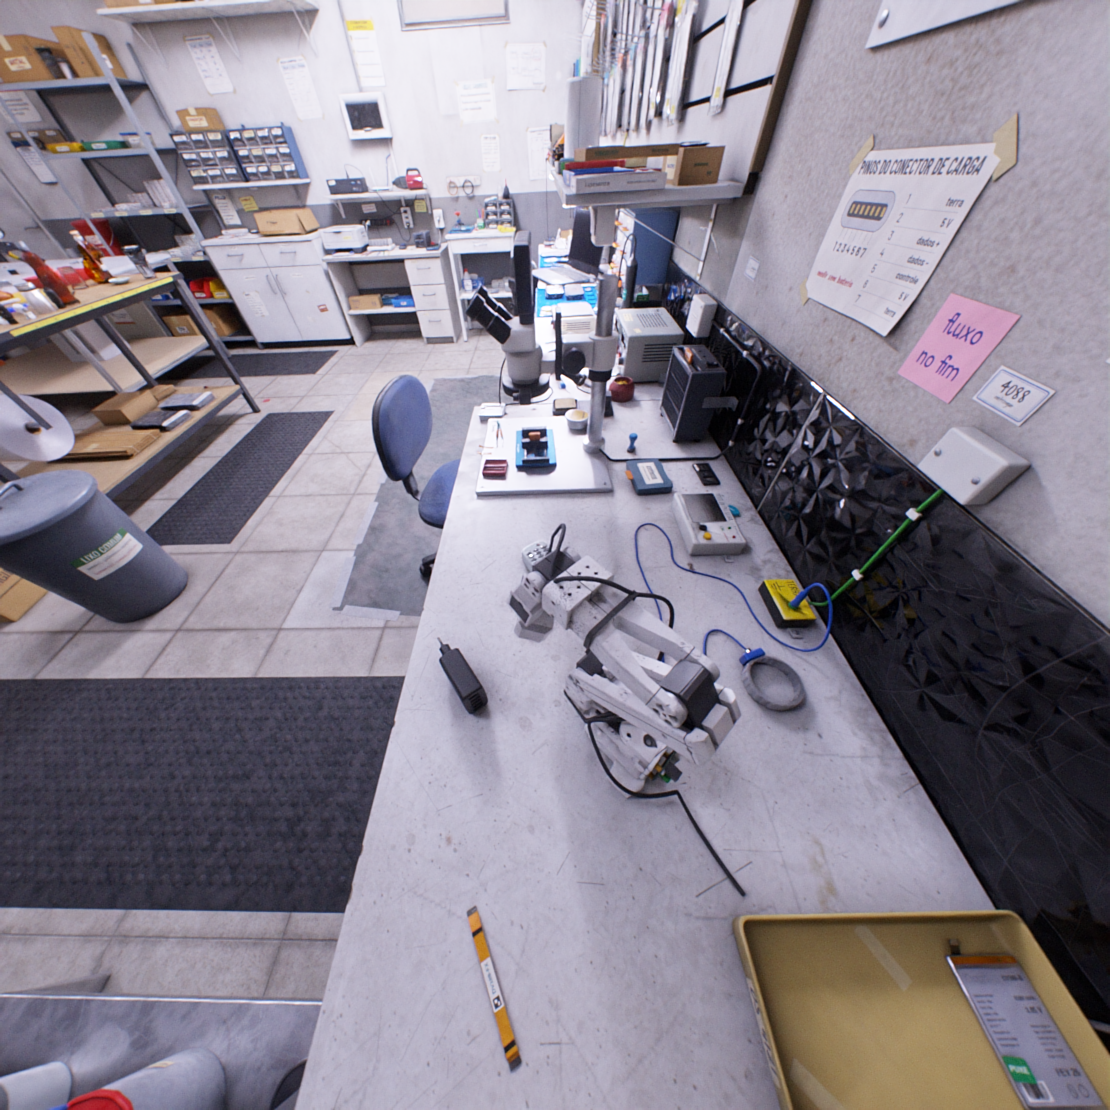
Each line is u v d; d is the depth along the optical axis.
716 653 0.493
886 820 0.366
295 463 2.377
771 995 0.292
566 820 0.377
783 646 0.496
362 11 2.577
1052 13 0.281
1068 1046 0.268
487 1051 0.282
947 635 0.359
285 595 1.649
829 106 0.500
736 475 0.754
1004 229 0.313
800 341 0.566
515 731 0.437
